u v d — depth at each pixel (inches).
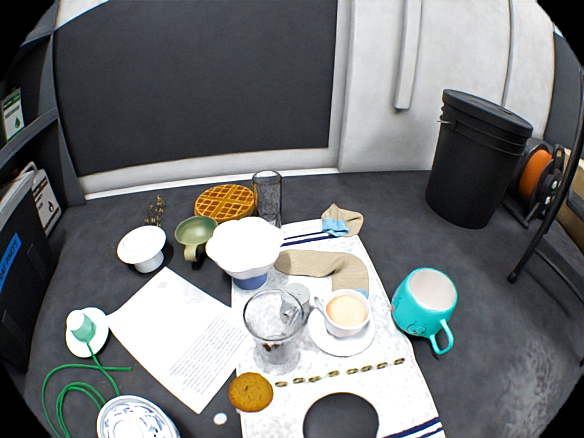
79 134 27.74
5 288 11.15
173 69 26.57
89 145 29.26
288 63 29.05
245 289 21.55
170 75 26.94
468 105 21.21
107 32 20.50
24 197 15.53
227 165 36.63
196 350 17.10
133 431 8.96
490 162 22.62
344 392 9.29
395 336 18.17
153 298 20.37
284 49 27.82
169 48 24.73
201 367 16.10
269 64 28.75
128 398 11.08
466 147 23.79
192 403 13.87
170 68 26.38
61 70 20.82
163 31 23.10
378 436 7.61
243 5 23.32
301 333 18.62
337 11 25.47
